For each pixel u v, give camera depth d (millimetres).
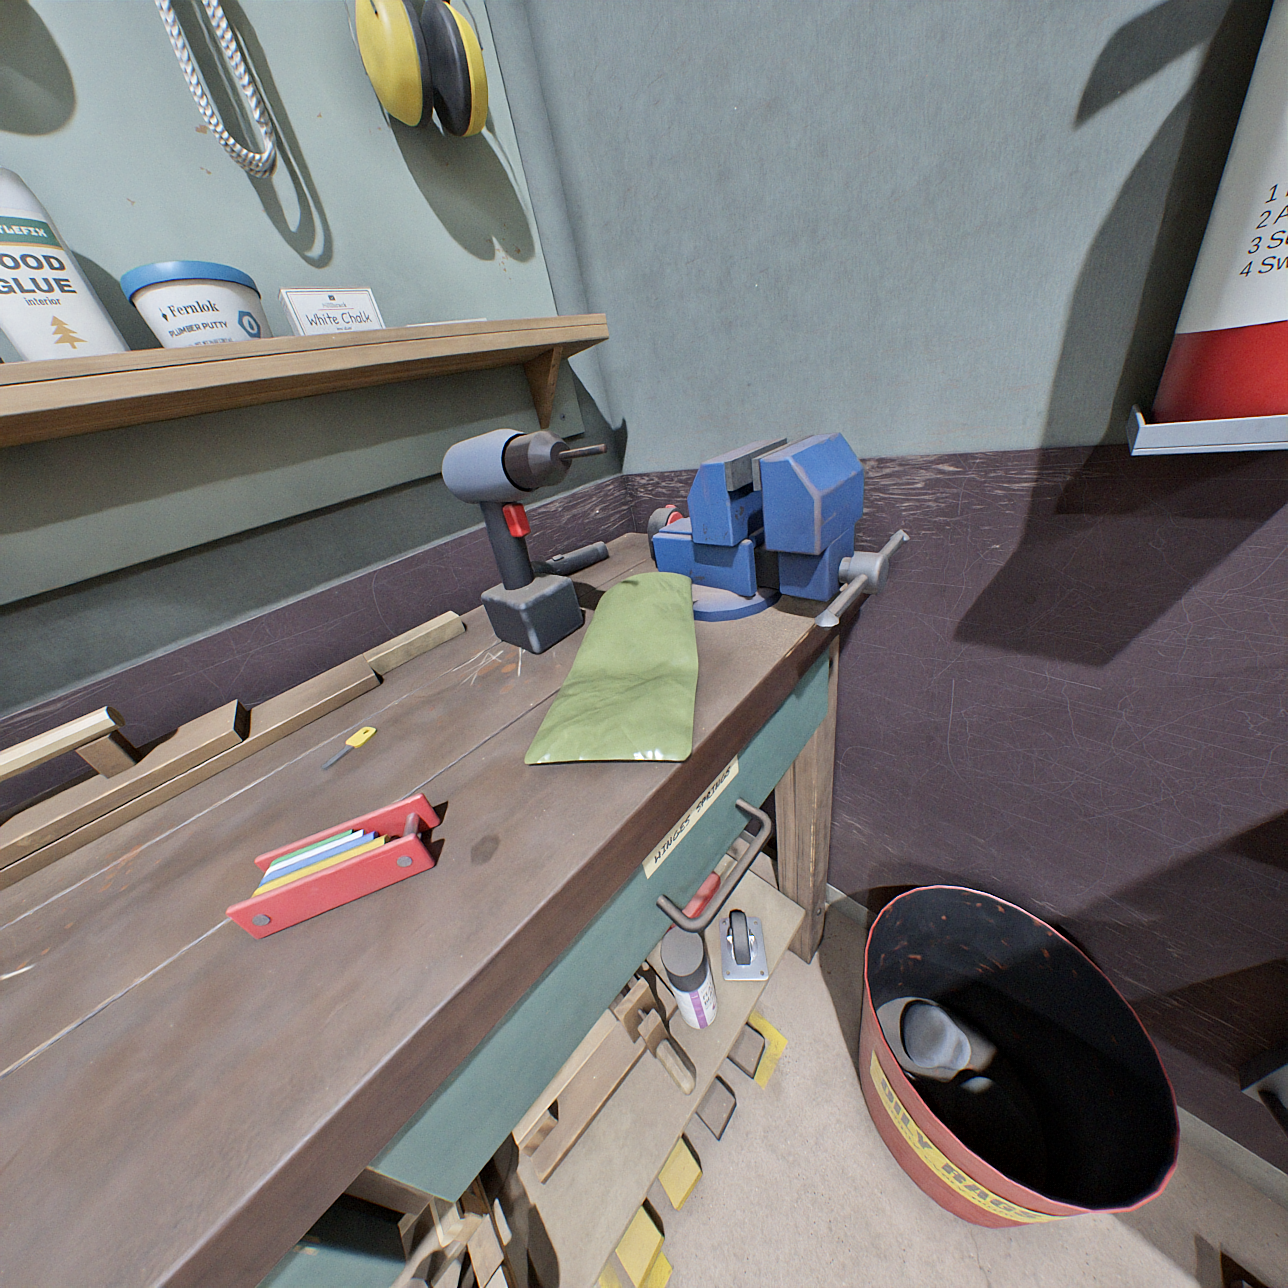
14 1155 150
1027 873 547
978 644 470
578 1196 504
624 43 448
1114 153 265
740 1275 537
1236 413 219
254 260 384
